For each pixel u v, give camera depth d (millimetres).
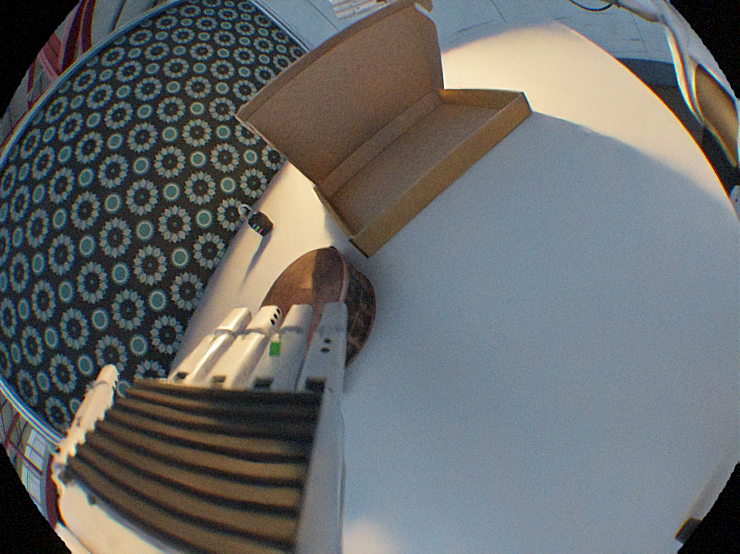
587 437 86
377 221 232
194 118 510
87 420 59
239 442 53
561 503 74
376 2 294
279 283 239
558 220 154
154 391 69
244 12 550
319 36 1640
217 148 570
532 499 85
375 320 206
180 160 498
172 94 449
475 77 347
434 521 103
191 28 426
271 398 71
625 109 146
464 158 227
